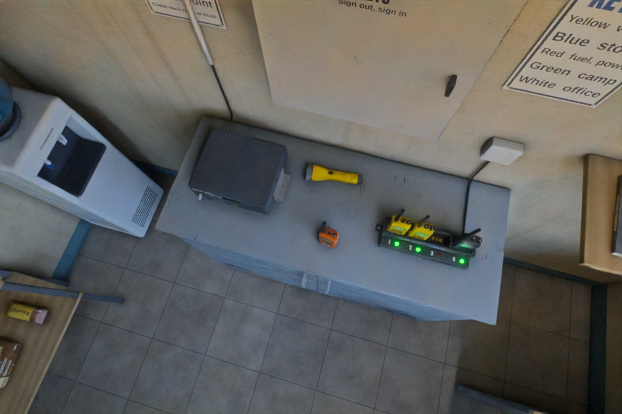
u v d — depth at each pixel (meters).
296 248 1.191
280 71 0.838
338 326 1.955
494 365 1.880
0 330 1.582
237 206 1.221
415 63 0.700
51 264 1.930
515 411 1.297
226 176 1.165
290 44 0.746
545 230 1.491
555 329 1.932
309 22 0.678
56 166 1.505
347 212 1.228
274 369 1.891
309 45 0.734
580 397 1.827
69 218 1.972
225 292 2.023
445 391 1.845
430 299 1.132
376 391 1.850
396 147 1.206
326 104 0.910
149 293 2.028
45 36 1.165
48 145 1.311
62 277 2.033
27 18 1.098
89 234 2.145
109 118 1.668
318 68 0.792
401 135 1.130
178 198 1.255
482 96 0.875
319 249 1.189
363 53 0.713
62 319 1.592
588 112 0.829
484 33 0.597
